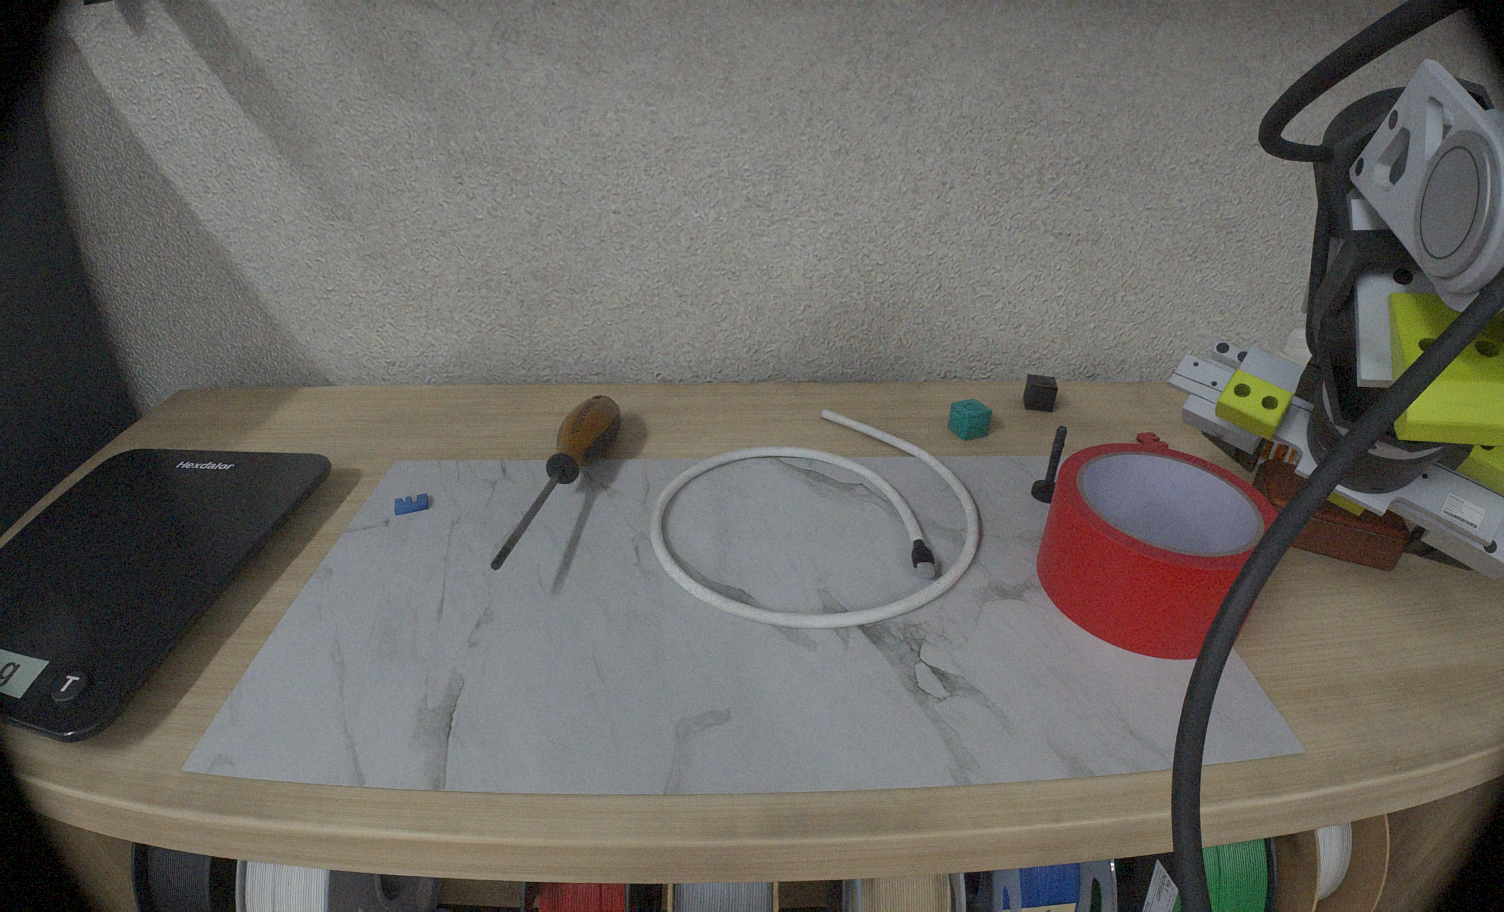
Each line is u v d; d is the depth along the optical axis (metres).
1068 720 0.283
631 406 0.522
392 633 0.320
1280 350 0.431
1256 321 0.577
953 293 0.558
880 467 0.450
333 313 0.549
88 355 0.501
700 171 0.507
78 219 0.497
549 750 0.270
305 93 0.468
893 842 0.244
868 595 0.348
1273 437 0.341
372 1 0.442
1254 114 0.494
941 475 0.438
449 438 0.479
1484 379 0.186
